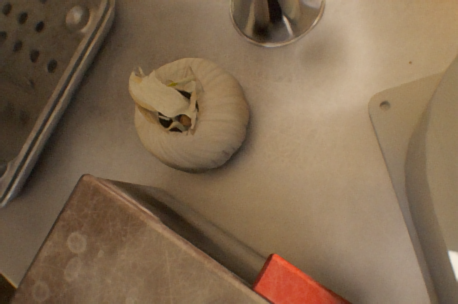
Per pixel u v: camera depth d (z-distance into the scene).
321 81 0.235
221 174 0.243
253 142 0.240
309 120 0.234
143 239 0.175
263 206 0.233
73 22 0.283
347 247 0.218
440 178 0.142
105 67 0.276
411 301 0.206
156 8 0.272
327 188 0.225
